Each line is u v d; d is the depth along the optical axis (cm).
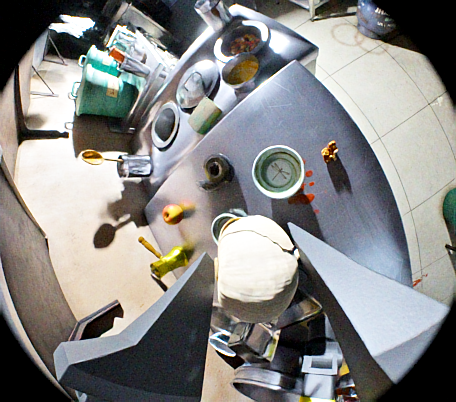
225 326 36.1
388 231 15.8
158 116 48.0
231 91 31.7
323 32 53.2
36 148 24.5
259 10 67.8
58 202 28.6
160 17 111.9
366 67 48.2
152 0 78.4
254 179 25.4
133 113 55.5
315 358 13.5
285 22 63.5
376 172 15.9
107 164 49.2
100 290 28.9
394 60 33.0
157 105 47.3
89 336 19.3
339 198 20.2
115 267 36.0
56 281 19.0
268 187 25.5
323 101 18.0
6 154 11.7
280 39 21.5
